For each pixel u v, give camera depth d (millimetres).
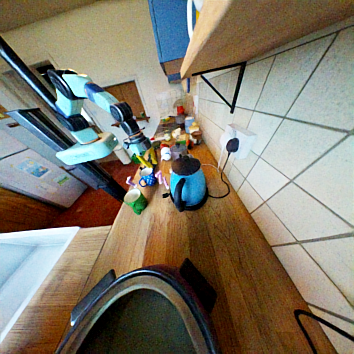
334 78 126
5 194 1146
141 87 1608
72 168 1530
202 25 91
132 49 1316
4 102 1679
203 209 385
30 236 436
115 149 2191
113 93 1742
